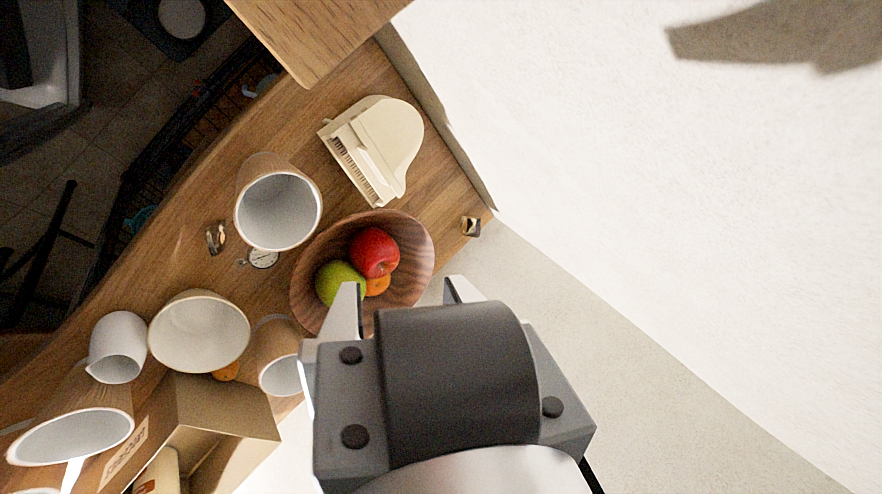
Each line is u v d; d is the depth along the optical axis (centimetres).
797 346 21.8
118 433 43.0
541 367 9.7
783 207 15.3
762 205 16.4
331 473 6.6
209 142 74.0
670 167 21.3
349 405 8.3
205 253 48.4
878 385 19.2
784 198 14.9
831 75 10.4
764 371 28.0
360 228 59.6
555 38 20.9
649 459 42.3
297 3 14.5
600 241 41.0
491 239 75.4
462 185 68.5
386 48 46.9
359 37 16.9
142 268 43.8
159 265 45.1
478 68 32.3
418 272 65.8
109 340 39.0
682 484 38.8
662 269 32.6
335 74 46.2
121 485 45.3
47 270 104.8
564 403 8.5
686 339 39.4
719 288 25.8
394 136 46.7
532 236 65.3
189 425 45.6
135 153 104.6
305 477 65.5
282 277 57.7
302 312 55.7
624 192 28.7
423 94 51.1
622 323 54.5
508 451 6.9
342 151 45.7
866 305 15.6
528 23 21.7
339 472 6.7
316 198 42.8
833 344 19.0
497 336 8.0
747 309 24.1
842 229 13.7
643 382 48.3
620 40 16.8
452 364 7.4
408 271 66.1
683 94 16.0
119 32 86.6
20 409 43.4
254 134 44.5
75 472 52.9
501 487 6.1
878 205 12.1
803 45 10.3
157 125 104.7
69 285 110.5
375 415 8.1
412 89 53.1
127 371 42.6
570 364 55.3
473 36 28.3
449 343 7.7
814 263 16.0
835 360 19.9
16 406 43.0
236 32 104.3
